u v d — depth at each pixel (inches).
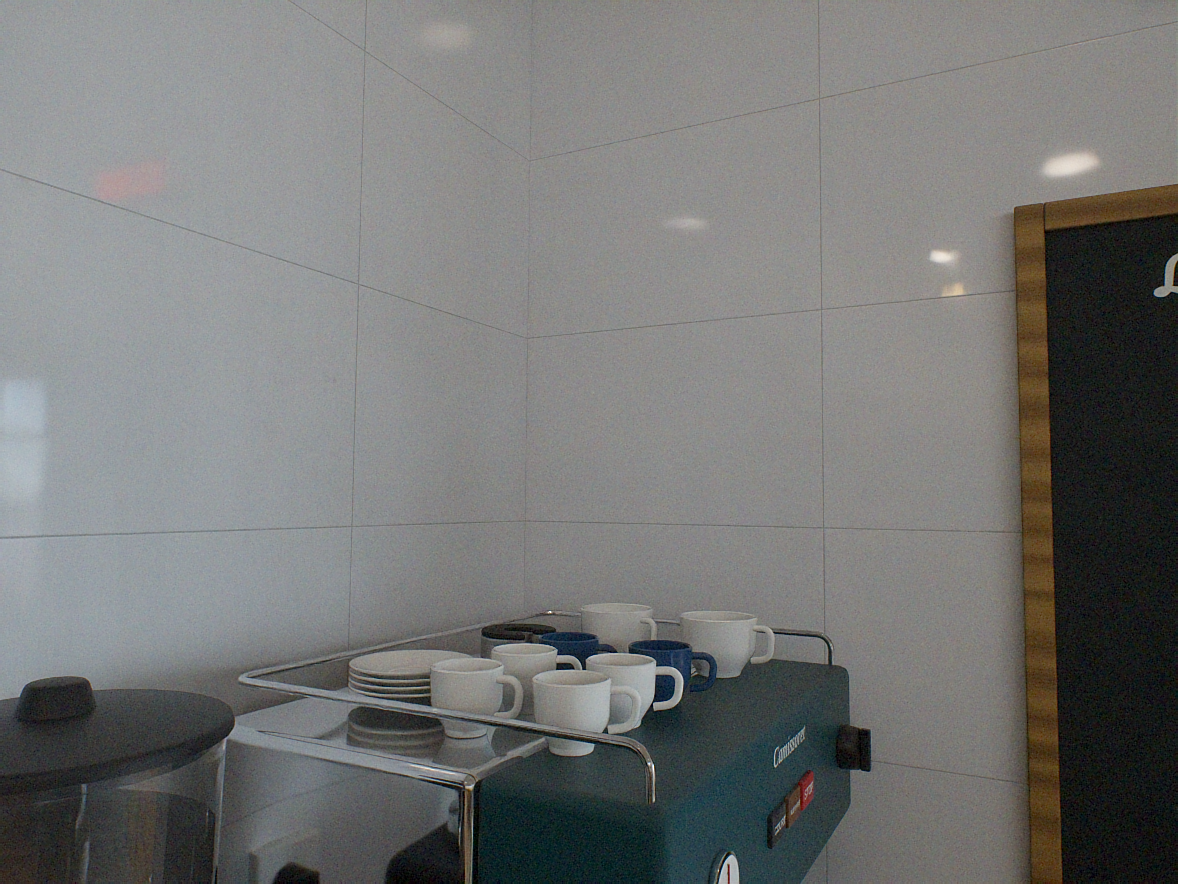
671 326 50.01
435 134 46.91
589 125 53.59
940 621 42.06
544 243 54.64
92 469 29.54
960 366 42.36
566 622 52.11
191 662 32.78
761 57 48.40
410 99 45.10
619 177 52.32
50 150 28.54
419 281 45.40
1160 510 37.57
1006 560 40.84
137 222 31.24
